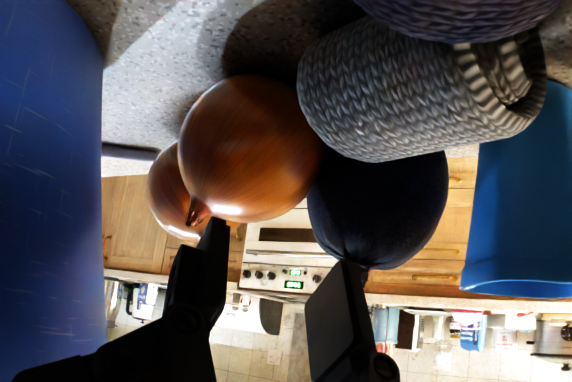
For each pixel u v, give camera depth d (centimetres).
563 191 18.1
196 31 21.3
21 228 15.5
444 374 211.5
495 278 18.0
